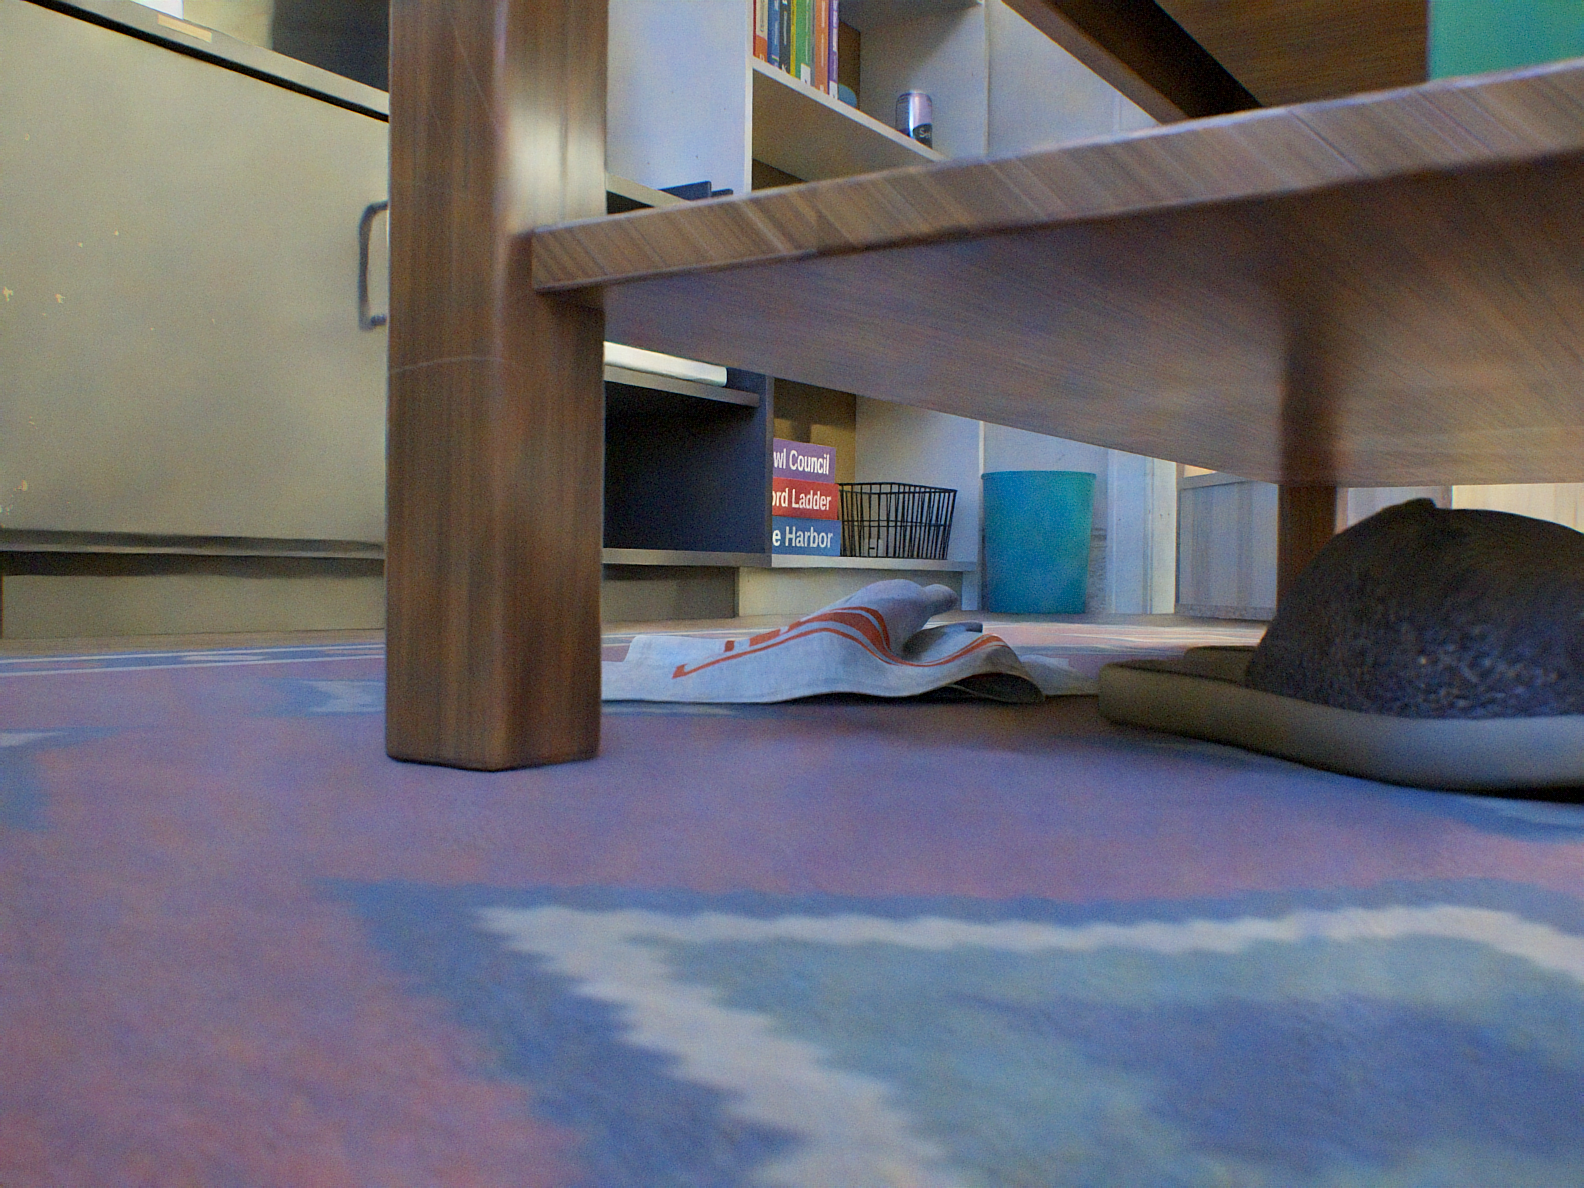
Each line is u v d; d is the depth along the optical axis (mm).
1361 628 393
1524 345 452
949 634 755
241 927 214
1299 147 279
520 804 331
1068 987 187
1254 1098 148
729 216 352
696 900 235
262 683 678
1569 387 547
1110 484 2622
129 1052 158
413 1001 178
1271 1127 140
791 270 355
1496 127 261
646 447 2108
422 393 393
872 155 2540
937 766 407
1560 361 484
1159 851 283
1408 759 371
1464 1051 164
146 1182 124
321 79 1363
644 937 211
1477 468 930
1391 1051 163
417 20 393
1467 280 357
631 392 1848
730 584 2000
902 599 724
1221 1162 131
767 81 2167
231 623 1350
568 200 398
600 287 378
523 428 385
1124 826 311
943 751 442
